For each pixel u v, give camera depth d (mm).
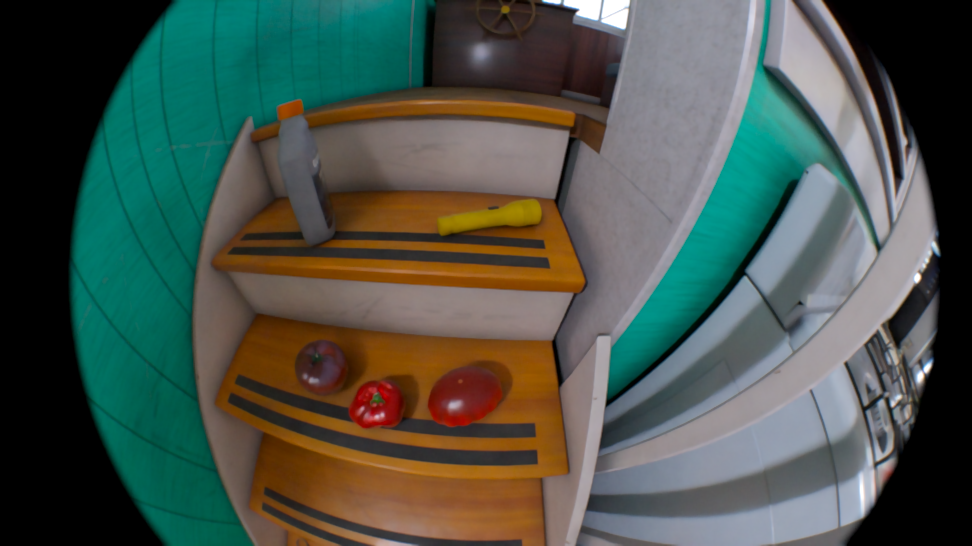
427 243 358
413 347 436
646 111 210
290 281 348
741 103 97
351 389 355
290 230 357
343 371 328
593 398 280
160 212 140
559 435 344
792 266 126
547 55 1360
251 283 348
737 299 195
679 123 164
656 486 246
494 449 321
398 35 877
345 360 345
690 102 144
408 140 412
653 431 296
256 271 298
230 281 335
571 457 308
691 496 178
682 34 120
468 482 409
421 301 387
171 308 180
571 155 468
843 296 126
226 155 275
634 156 246
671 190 189
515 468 302
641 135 227
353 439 295
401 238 361
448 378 339
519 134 416
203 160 216
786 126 96
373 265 313
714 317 227
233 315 342
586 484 263
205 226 258
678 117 163
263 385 310
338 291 367
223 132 245
